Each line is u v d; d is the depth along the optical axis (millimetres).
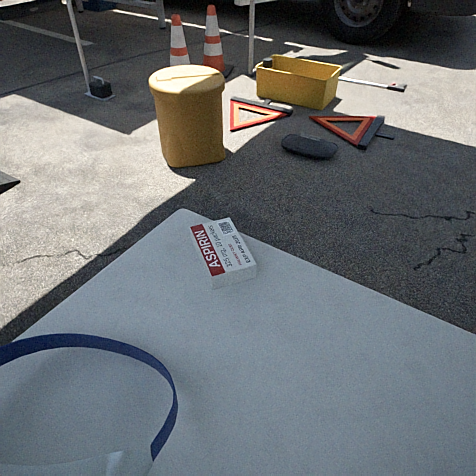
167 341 362
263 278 423
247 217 1675
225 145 2151
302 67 2696
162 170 1949
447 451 294
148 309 390
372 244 1556
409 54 3429
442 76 3020
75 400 319
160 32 3864
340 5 3531
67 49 3413
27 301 1318
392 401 322
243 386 330
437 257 1504
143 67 3088
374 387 331
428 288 1385
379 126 2299
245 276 416
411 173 1958
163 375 328
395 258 1497
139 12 4493
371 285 1392
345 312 390
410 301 1339
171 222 493
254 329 374
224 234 446
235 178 1903
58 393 324
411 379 337
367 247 1542
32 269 1430
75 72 2984
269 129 2303
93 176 1900
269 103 2583
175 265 436
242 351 356
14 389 326
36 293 1345
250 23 2758
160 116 1858
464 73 3078
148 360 335
